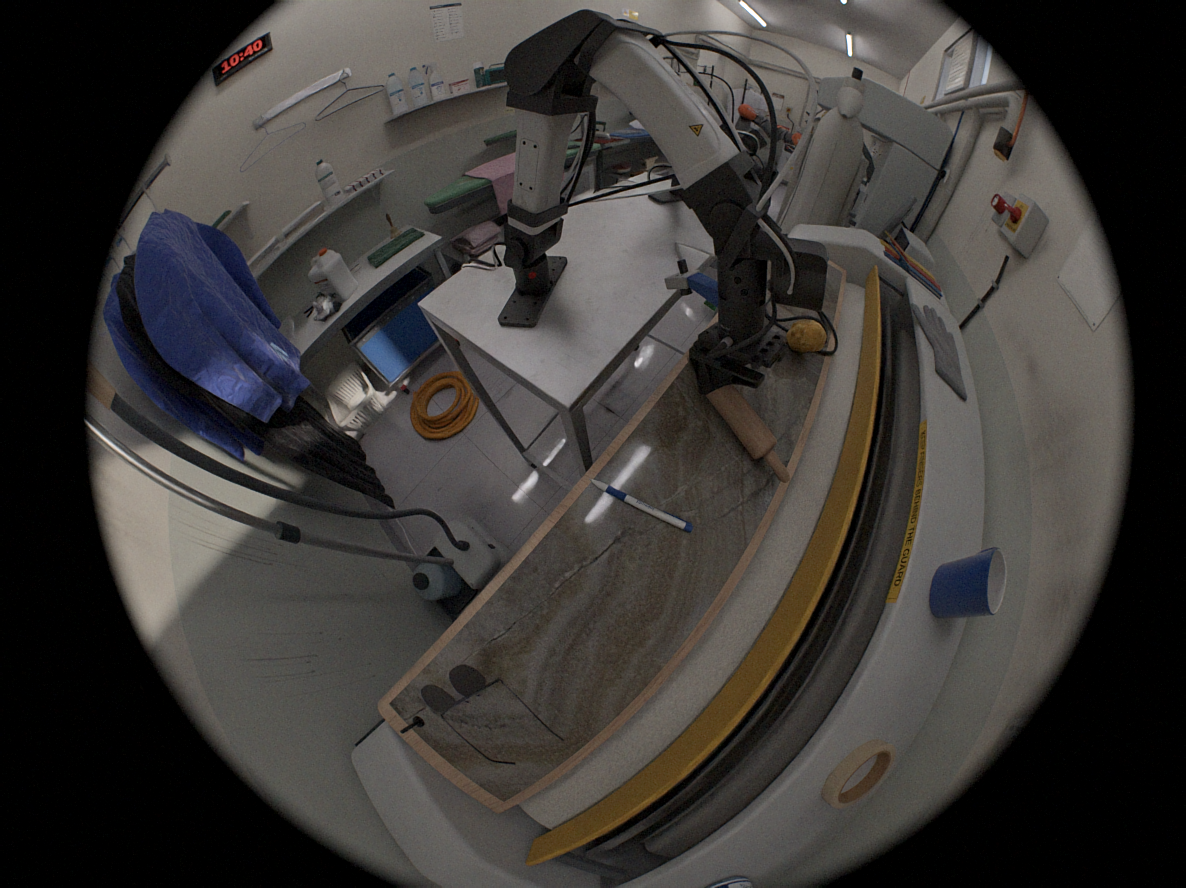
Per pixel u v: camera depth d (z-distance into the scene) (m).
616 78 0.153
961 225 0.433
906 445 0.421
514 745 0.193
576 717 0.223
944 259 0.573
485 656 0.259
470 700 0.224
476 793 0.133
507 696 0.233
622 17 1.026
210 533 0.190
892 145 0.637
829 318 0.538
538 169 0.275
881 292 0.623
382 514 0.571
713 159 0.183
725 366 0.336
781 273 0.240
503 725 0.209
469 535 0.992
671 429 0.411
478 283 0.531
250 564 0.274
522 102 0.193
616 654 0.268
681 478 0.376
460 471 1.389
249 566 0.267
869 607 0.285
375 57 0.420
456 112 1.067
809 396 0.437
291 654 0.214
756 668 0.216
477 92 1.044
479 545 0.976
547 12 0.746
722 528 0.342
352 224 1.066
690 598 0.301
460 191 1.153
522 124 0.224
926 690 0.099
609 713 0.227
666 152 0.202
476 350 0.475
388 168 1.023
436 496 1.318
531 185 0.300
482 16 0.567
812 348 0.438
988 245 0.288
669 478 0.377
